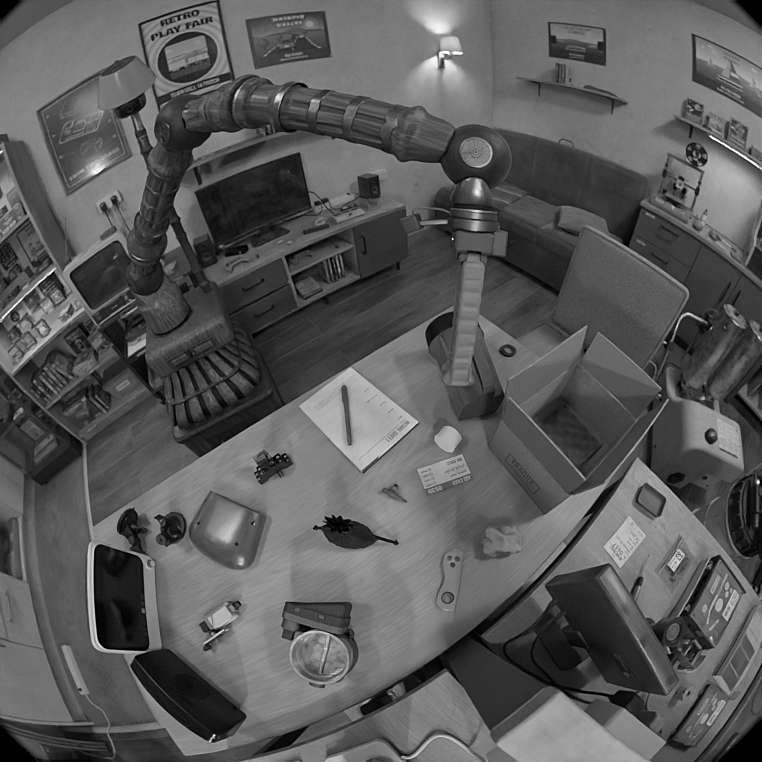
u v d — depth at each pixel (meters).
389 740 0.237
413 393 0.677
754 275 0.835
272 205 1.640
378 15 1.145
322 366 1.745
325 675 0.323
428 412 0.643
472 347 0.439
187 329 1.034
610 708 0.135
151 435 1.543
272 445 0.626
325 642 0.362
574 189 1.893
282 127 0.364
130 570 0.388
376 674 0.342
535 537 0.457
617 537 0.412
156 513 0.533
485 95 2.002
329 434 0.624
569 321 1.062
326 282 2.042
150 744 0.402
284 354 1.835
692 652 0.197
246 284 1.584
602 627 0.232
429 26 1.328
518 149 2.074
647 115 1.120
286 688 0.324
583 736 0.079
